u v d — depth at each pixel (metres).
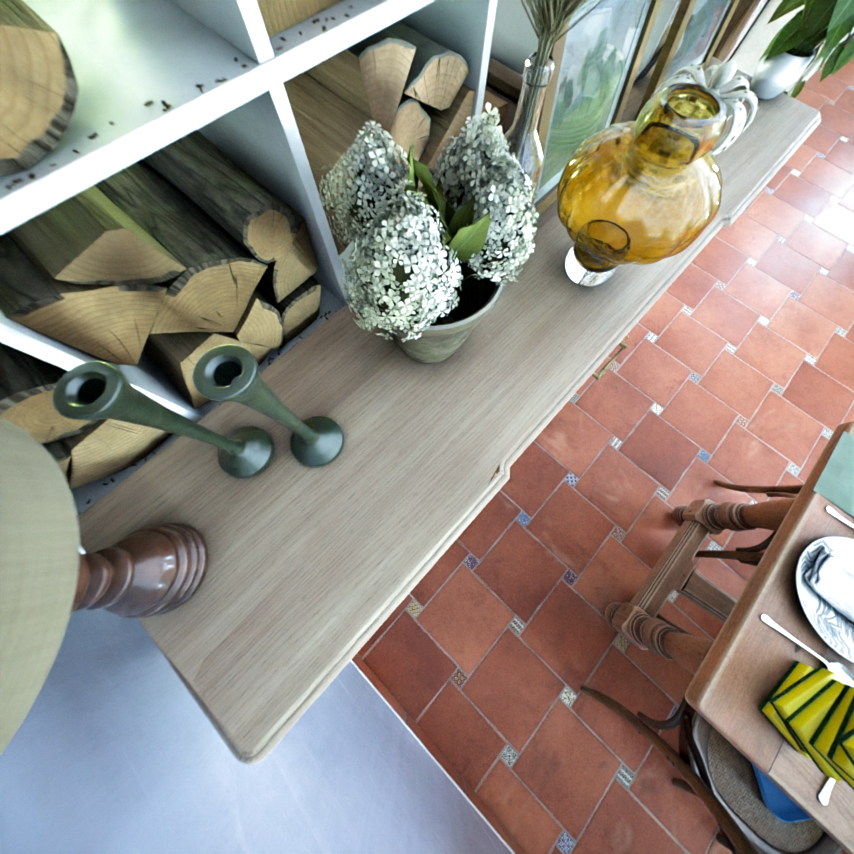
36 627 0.189
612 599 1.414
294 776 0.696
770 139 0.795
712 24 0.755
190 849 0.477
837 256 2.053
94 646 0.590
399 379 0.572
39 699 0.477
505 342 0.600
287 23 0.319
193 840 0.487
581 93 0.561
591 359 0.593
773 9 1.990
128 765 0.497
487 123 0.329
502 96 0.716
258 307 0.501
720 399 1.725
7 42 0.214
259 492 0.506
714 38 0.795
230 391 0.275
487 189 0.335
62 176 0.261
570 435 1.644
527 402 0.563
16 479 0.203
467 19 0.463
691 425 1.675
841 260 2.044
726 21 0.772
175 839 0.473
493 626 1.372
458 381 0.573
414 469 0.523
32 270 0.332
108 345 0.386
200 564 0.460
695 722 0.911
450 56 0.464
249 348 0.553
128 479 0.508
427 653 1.337
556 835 1.170
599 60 0.543
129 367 0.468
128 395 0.287
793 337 1.857
